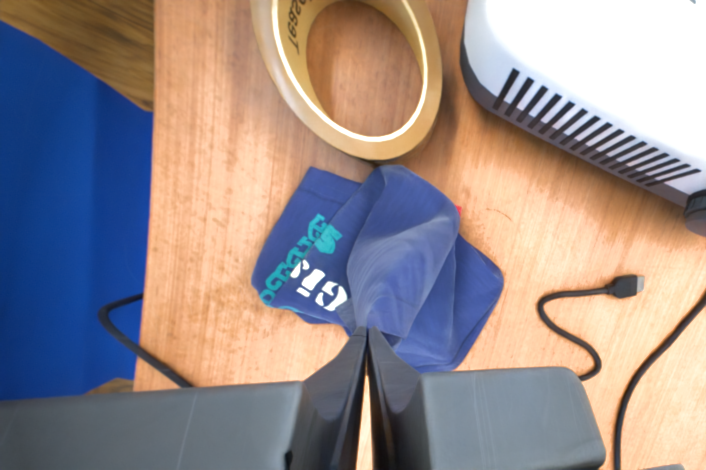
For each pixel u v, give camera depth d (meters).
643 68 0.192
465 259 0.294
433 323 0.287
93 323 0.459
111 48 0.758
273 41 0.205
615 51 0.186
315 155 0.262
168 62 0.234
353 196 0.266
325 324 0.295
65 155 0.392
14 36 0.340
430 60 0.224
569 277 0.341
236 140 0.250
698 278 0.381
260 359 0.291
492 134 0.288
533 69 0.187
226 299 0.273
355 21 0.249
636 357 0.390
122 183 0.438
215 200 0.256
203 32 0.234
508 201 0.305
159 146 0.243
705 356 0.414
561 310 0.349
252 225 0.265
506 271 0.323
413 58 0.261
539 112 0.224
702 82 0.204
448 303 0.286
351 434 0.079
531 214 0.314
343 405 0.068
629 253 0.351
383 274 0.166
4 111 0.349
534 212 0.314
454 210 0.253
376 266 0.179
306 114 0.216
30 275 0.398
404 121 0.270
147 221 0.468
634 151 0.236
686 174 0.245
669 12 0.191
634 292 0.353
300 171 0.262
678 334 0.387
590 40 0.181
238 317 0.279
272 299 0.254
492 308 0.317
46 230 0.397
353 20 0.248
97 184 0.420
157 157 0.244
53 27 0.737
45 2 0.727
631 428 0.417
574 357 0.369
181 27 0.231
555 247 0.329
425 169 0.282
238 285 0.273
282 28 0.209
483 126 0.284
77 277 0.431
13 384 0.415
